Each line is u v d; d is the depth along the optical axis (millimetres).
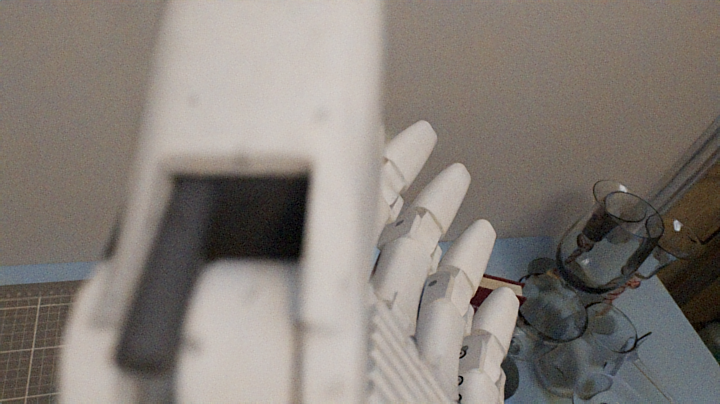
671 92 647
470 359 152
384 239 152
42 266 605
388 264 137
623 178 766
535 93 592
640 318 769
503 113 604
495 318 165
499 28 513
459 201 173
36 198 533
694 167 740
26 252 588
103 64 443
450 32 502
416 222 152
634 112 659
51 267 607
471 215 744
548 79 580
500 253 789
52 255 601
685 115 689
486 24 505
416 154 161
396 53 506
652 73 613
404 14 476
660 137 712
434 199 164
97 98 465
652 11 543
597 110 639
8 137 473
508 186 713
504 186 711
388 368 66
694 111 687
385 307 79
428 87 547
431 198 164
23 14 398
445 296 148
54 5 398
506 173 690
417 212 163
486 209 742
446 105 573
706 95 668
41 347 544
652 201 813
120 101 473
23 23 402
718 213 1174
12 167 498
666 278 1390
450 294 151
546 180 724
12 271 593
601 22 538
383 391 61
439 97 562
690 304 1607
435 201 164
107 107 474
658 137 711
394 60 511
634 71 603
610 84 610
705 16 566
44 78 440
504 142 642
